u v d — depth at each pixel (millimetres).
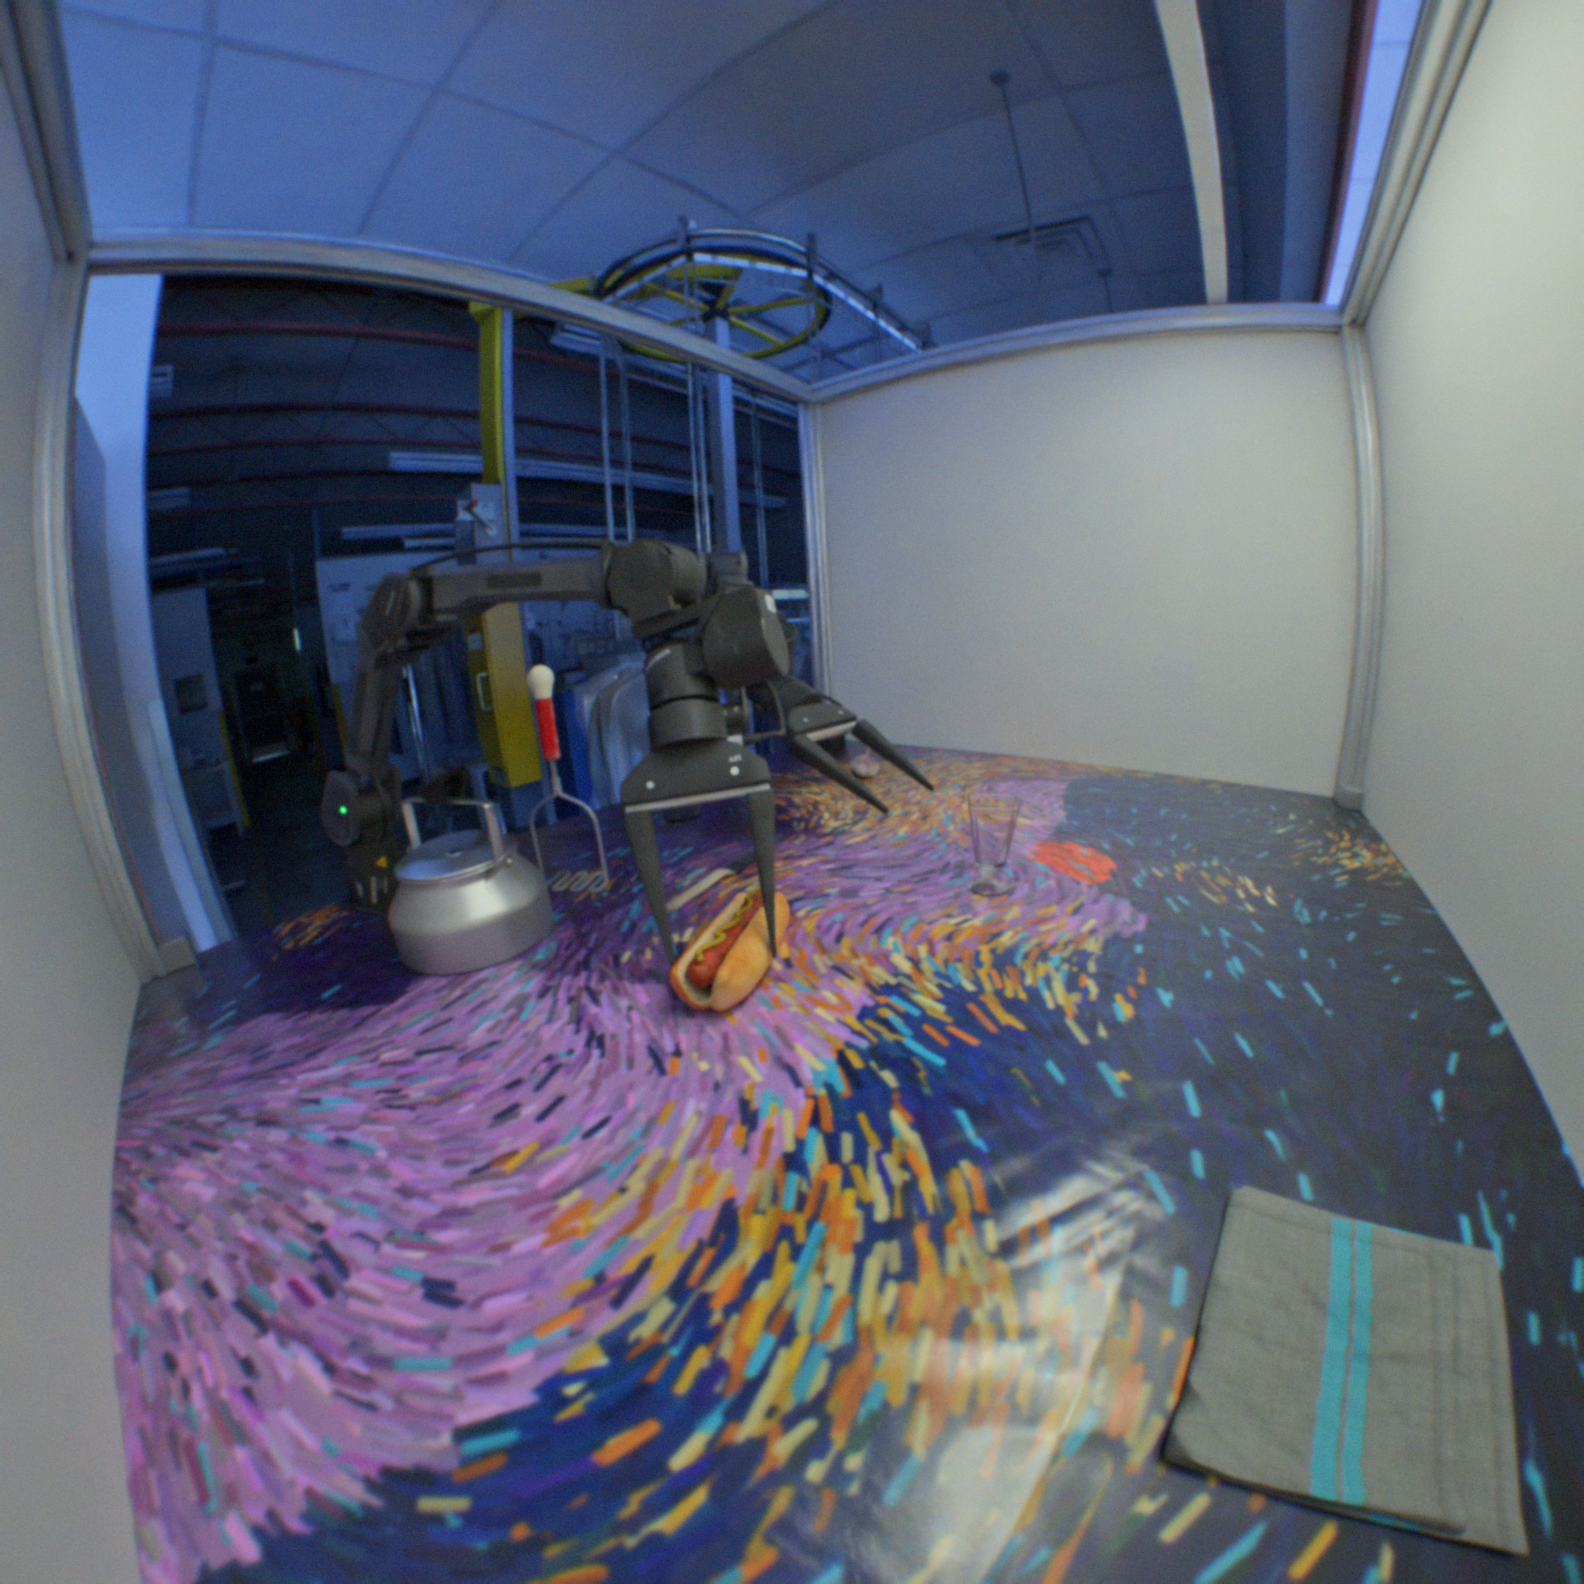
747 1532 113
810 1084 347
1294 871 568
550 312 682
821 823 842
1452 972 333
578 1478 127
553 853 780
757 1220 252
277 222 819
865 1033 393
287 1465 94
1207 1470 104
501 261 1490
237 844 3732
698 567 451
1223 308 635
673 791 440
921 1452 140
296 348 1901
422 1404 142
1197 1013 367
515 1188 264
